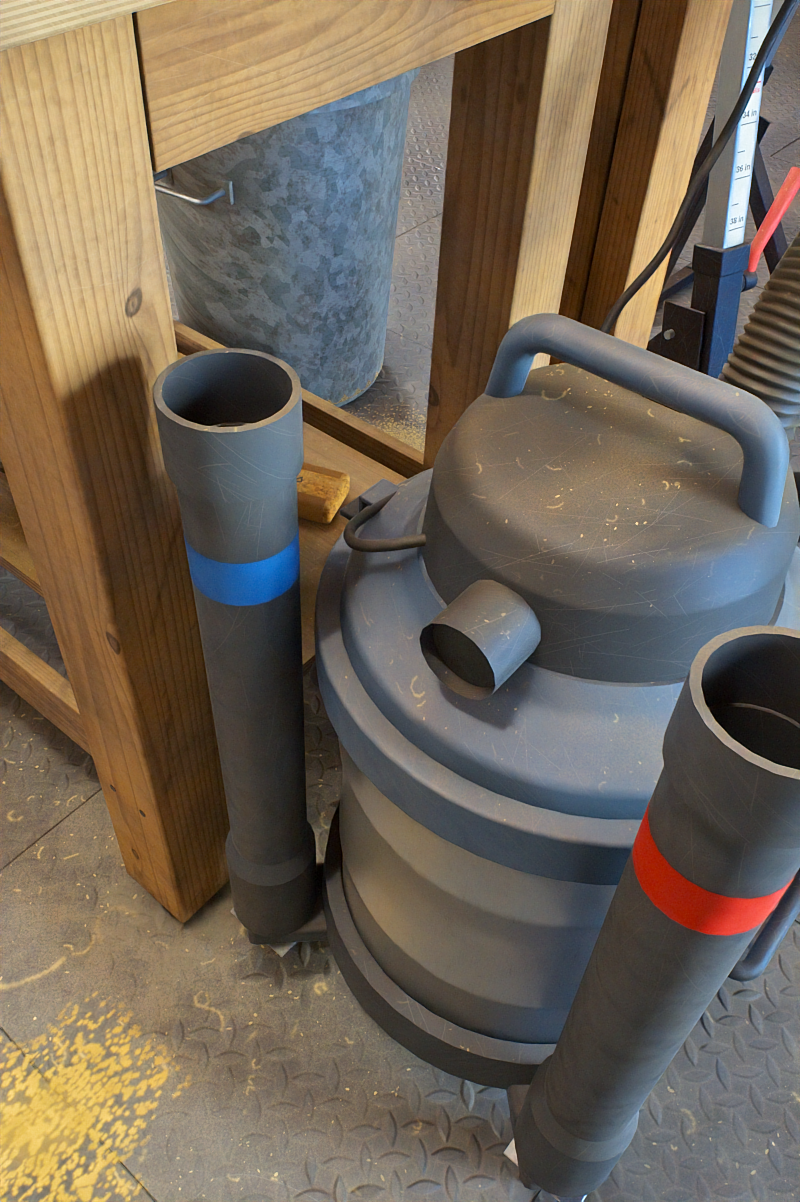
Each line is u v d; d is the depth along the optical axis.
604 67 0.887
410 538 0.618
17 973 0.987
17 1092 0.911
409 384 1.709
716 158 0.762
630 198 0.938
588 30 0.781
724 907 0.444
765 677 0.435
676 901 0.458
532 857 0.575
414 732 0.591
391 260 1.575
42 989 0.976
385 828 0.694
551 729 0.562
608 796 0.554
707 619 0.535
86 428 0.579
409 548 0.621
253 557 0.573
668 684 0.559
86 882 1.055
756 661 0.429
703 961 0.484
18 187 0.474
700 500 0.539
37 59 0.450
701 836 0.421
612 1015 0.559
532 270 0.898
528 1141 0.745
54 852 1.078
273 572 0.589
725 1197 0.865
